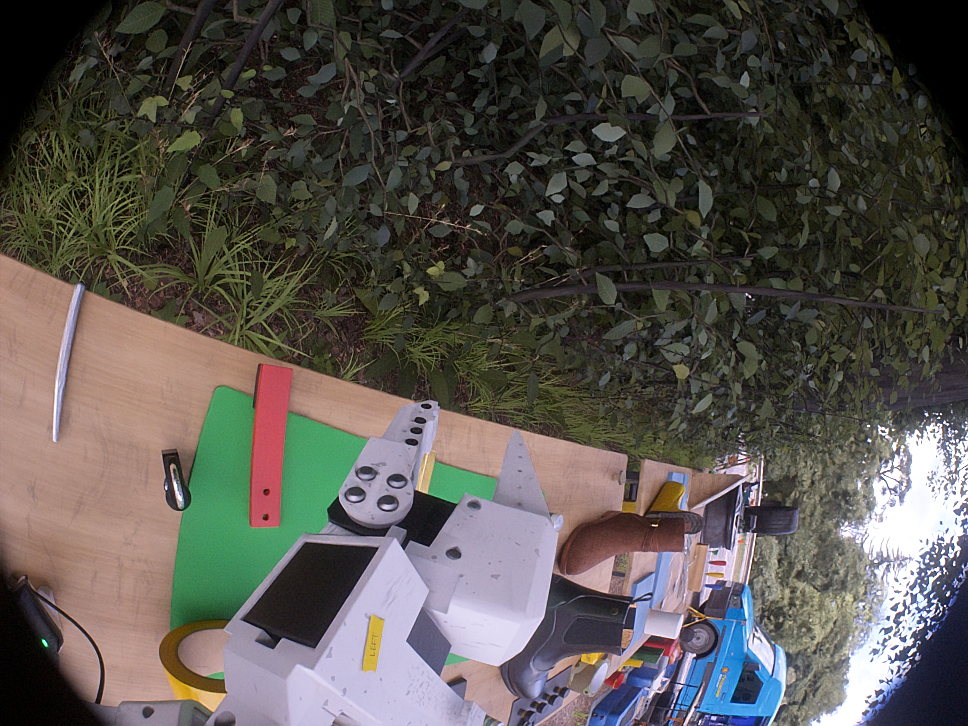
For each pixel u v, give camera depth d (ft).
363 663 0.179
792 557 70.638
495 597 0.278
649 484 3.538
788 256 4.686
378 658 0.194
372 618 0.202
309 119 1.936
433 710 0.216
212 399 0.887
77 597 0.448
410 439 0.487
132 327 0.721
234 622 0.188
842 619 61.198
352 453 1.221
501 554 0.321
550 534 0.364
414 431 0.507
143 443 0.726
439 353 4.513
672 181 2.041
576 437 6.894
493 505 0.379
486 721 1.454
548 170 3.687
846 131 4.941
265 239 2.219
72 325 0.560
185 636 0.624
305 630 0.178
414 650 0.239
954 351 4.229
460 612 0.276
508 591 0.285
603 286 2.838
